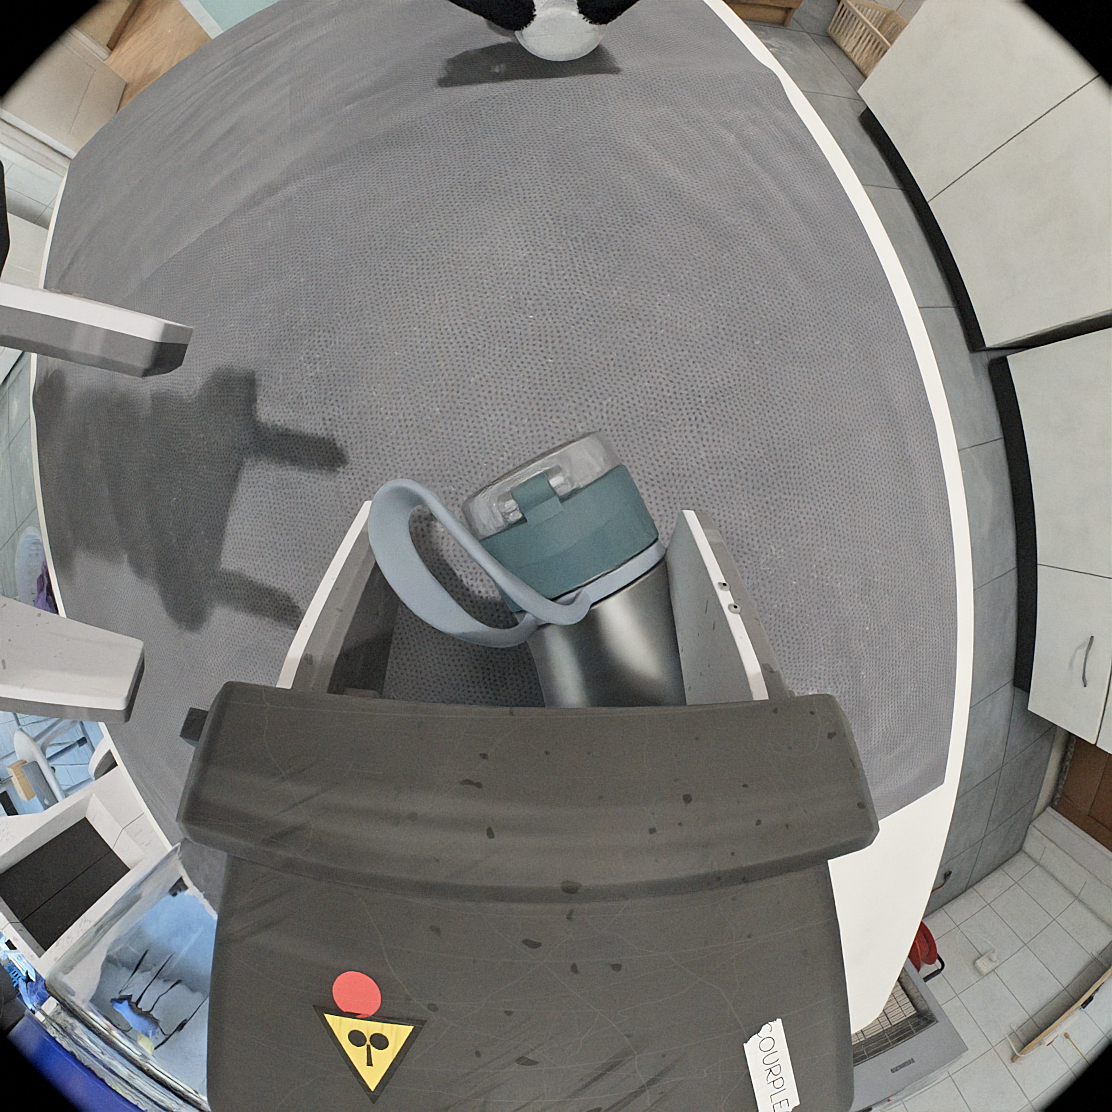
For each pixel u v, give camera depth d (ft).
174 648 0.592
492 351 0.523
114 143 0.410
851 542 0.549
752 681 0.229
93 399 0.528
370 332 0.519
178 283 0.498
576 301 0.511
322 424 0.535
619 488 0.383
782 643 0.571
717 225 0.487
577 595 0.363
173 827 0.667
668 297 0.507
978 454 2.804
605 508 0.369
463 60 0.431
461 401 0.533
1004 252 1.700
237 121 0.438
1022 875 3.157
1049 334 1.835
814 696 0.182
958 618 0.566
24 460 2.932
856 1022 0.790
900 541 0.547
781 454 0.533
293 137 0.454
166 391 0.529
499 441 0.540
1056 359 1.756
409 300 0.512
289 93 0.430
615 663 0.363
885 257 0.482
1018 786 3.349
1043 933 2.116
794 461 0.533
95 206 0.447
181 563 0.571
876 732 0.593
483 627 0.344
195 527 0.562
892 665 0.575
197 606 0.581
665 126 0.458
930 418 0.516
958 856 3.498
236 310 0.510
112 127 0.390
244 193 0.472
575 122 0.461
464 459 0.543
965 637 0.571
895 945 0.705
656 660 0.360
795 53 2.165
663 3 0.390
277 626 0.580
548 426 0.536
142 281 0.485
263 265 0.499
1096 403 1.510
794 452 0.532
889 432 0.522
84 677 0.166
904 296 0.491
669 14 0.398
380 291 0.510
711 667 0.284
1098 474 1.665
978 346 2.566
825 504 0.542
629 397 0.529
